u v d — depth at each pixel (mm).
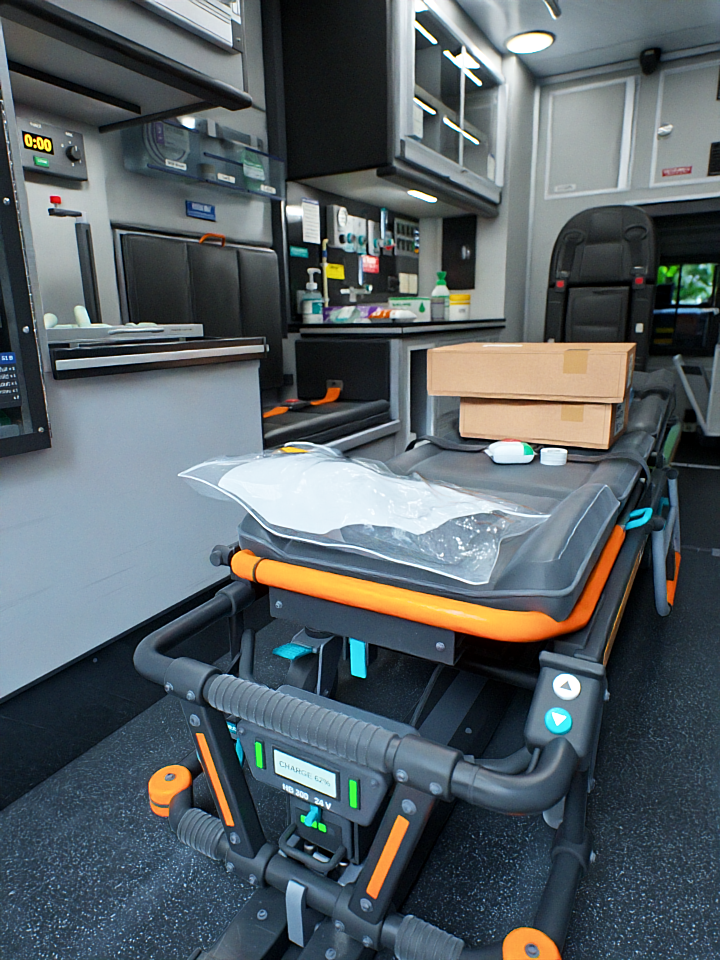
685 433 3590
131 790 1028
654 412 1715
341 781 693
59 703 1062
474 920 799
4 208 870
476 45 2467
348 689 1292
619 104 2891
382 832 645
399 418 2090
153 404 1164
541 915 694
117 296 1596
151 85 1242
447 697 1201
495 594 736
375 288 2757
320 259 2361
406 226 2945
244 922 755
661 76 2785
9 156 872
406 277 2990
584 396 1386
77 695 1092
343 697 1265
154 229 1729
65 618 1049
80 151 1412
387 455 2045
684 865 873
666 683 1296
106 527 1101
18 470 949
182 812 842
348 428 1830
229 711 721
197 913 815
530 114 2999
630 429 1670
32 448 943
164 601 1243
